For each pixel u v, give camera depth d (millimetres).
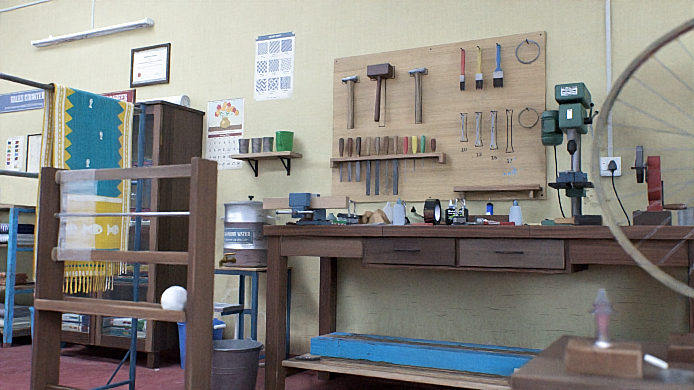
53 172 2079
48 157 2463
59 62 4982
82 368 3819
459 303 3388
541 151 3232
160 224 3902
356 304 3663
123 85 4645
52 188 2074
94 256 1979
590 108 2861
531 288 3224
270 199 3139
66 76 4933
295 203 3018
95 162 2596
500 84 3320
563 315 3145
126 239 2741
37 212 2423
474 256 2714
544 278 3199
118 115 2708
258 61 4104
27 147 5058
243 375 2885
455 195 3421
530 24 3324
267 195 3999
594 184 1431
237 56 4187
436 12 3569
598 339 1142
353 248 2995
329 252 3052
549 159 3230
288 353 3780
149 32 4565
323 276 3649
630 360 1088
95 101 2597
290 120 3961
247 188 4073
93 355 4247
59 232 2061
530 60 3290
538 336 3192
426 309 3469
